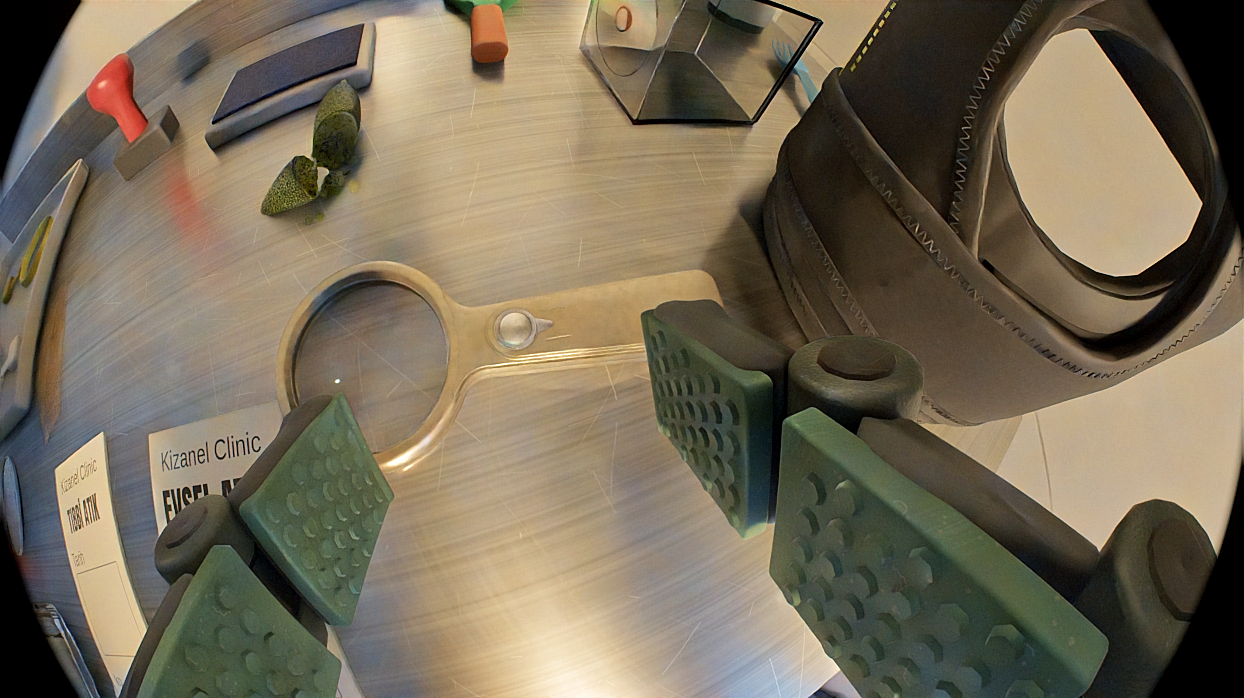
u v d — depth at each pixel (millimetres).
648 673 90
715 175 161
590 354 108
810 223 117
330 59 122
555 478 105
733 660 96
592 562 99
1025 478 206
